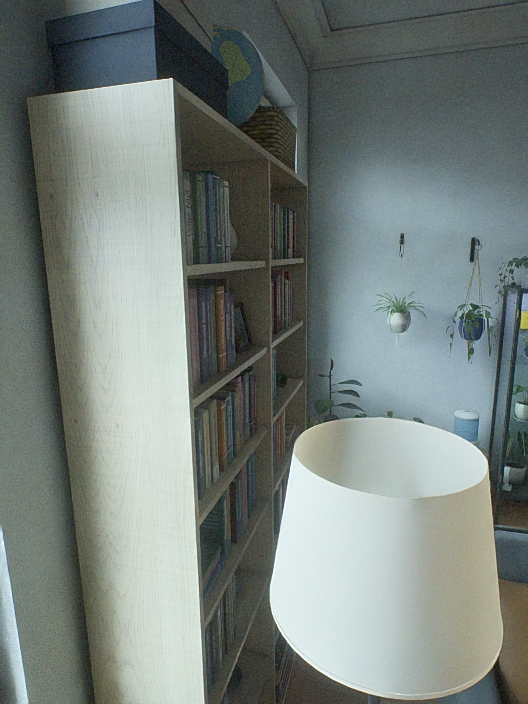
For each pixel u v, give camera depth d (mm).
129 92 762
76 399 926
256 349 1365
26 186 855
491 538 661
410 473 894
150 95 753
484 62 2967
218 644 1192
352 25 2958
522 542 1570
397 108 3163
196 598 946
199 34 963
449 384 3449
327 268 3524
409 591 598
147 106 758
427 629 601
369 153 3272
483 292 3252
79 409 929
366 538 606
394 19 2890
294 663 2115
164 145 764
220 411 1125
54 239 862
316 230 3488
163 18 775
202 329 993
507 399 2962
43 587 946
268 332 1392
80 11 818
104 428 921
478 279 3243
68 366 914
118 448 922
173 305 821
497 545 1587
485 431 3446
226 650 1257
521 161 3023
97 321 873
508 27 2866
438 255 3284
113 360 881
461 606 612
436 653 605
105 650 1053
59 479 977
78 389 919
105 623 1035
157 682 1027
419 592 598
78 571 1052
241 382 1283
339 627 630
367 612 611
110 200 813
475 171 3110
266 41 2266
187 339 834
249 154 1228
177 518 917
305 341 1964
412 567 596
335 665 635
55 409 956
